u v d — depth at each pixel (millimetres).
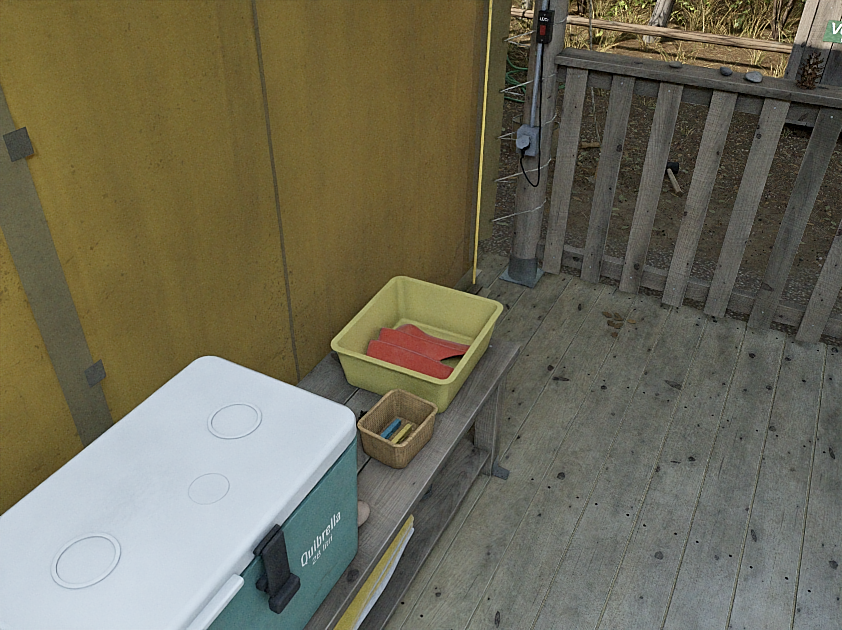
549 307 2839
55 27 1037
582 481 2121
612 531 1978
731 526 1994
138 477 1073
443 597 1812
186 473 1080
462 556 1910
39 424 1208
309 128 1659
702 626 1754
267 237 1630
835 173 3856
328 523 1205
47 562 954
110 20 1115
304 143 1658
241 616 1027
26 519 1010
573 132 2559
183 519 1012
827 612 1787
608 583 1848
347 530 1292
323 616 1280
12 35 984
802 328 2533
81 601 909
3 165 1018
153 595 916
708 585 1845
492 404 1971
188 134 1327
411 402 1633
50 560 957
